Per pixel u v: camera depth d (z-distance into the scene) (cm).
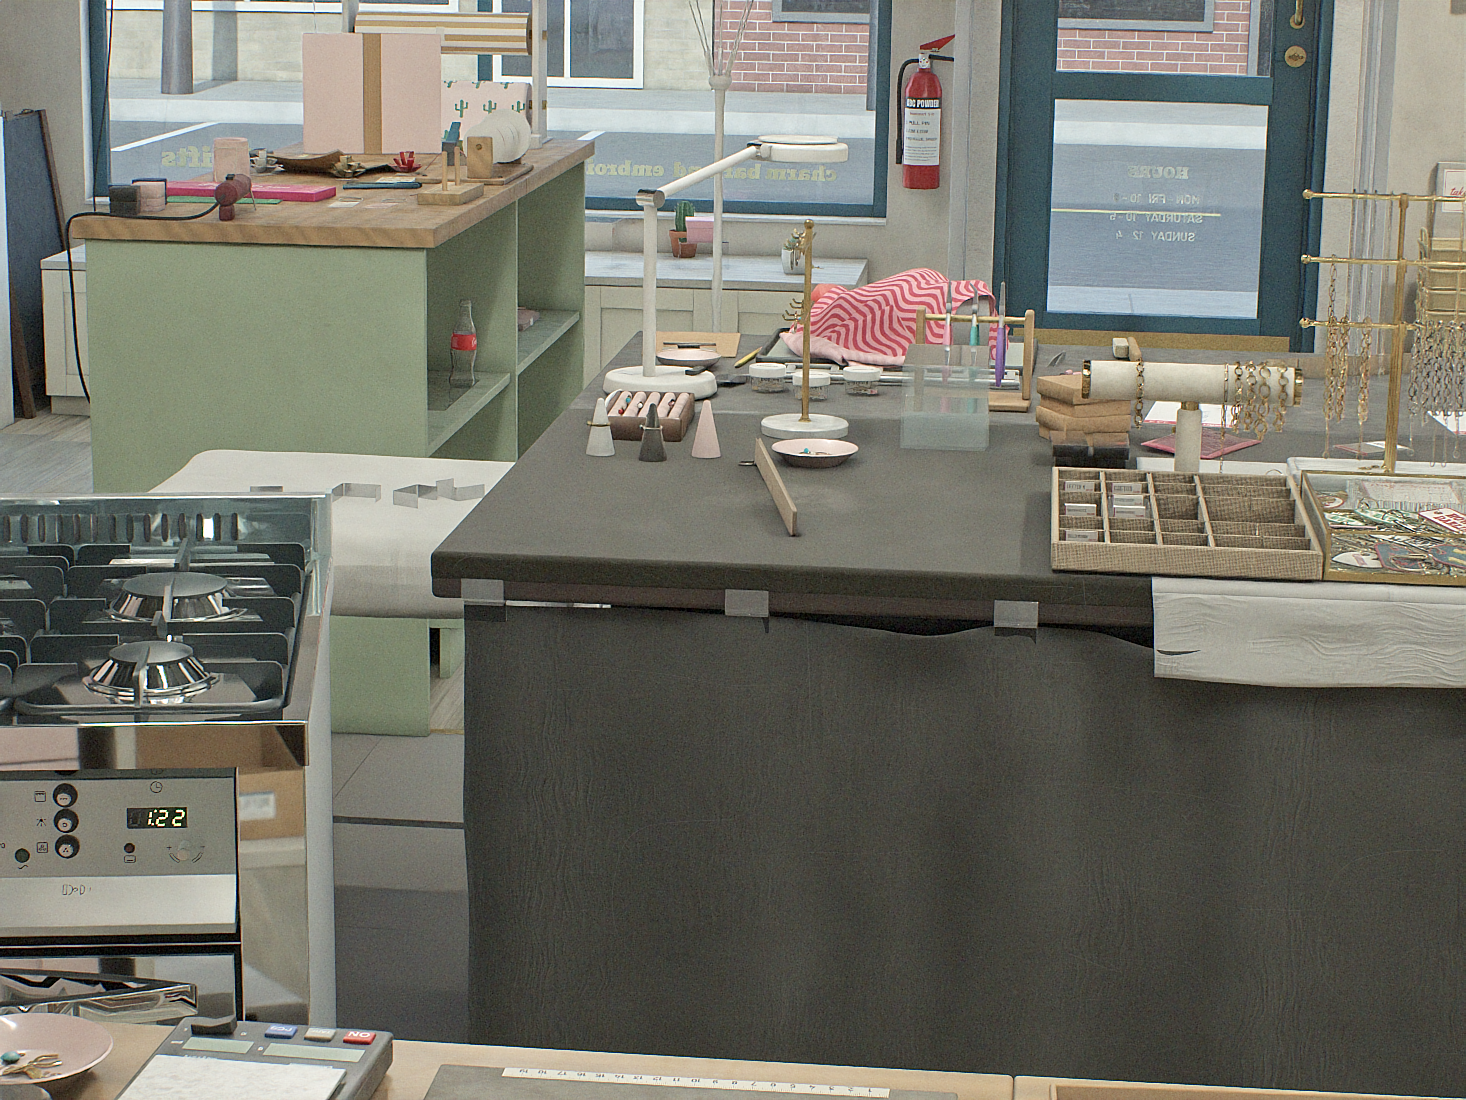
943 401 342.0
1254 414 342.5
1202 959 268.0
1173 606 259.4
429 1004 393.0
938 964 272.0
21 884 228.9
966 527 279.7
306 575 277.0
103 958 229.7
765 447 317.6
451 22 653.5
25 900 228.3
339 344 501.1
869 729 267.5
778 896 271.2
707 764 268.2
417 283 497.2
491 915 274.2
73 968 229.6
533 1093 145.6
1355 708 261.4
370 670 513.9
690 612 266.6
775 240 835.0
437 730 519.4
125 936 232.2
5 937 231.4
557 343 676.9
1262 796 263.4
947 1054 272.7
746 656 265.6
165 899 229.4
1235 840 264.6
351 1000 393.9
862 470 306.1
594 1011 276.2
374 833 463.4
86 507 278.9
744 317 786.2
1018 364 372.7
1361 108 809.2
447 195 528.6
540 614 267.7
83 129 849.2
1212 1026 268.4
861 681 266.5
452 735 517.1
